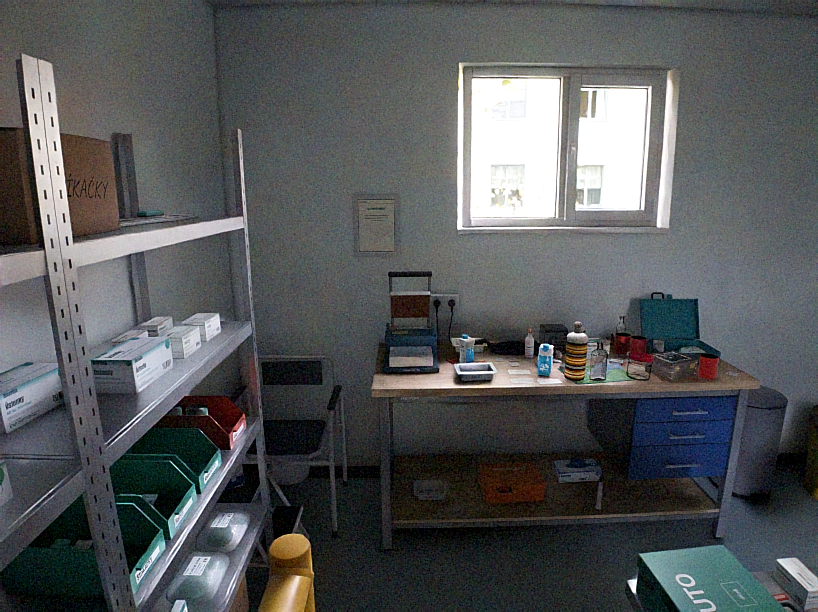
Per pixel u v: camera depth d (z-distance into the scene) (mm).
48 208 765
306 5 2553
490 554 2445
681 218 2814
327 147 2709
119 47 1696
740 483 2810
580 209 2852
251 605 1984
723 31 2598
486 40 2602
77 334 836
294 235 2809
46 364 1119
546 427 3079
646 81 2702
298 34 2583
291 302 2891
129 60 1763
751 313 2940
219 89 2636
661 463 2396
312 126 2685
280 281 2864
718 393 2320
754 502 2781
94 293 1571
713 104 2681
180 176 2199
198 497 1407
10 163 812
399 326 2703
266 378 2848
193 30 2313
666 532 2564
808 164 2754
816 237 2845
